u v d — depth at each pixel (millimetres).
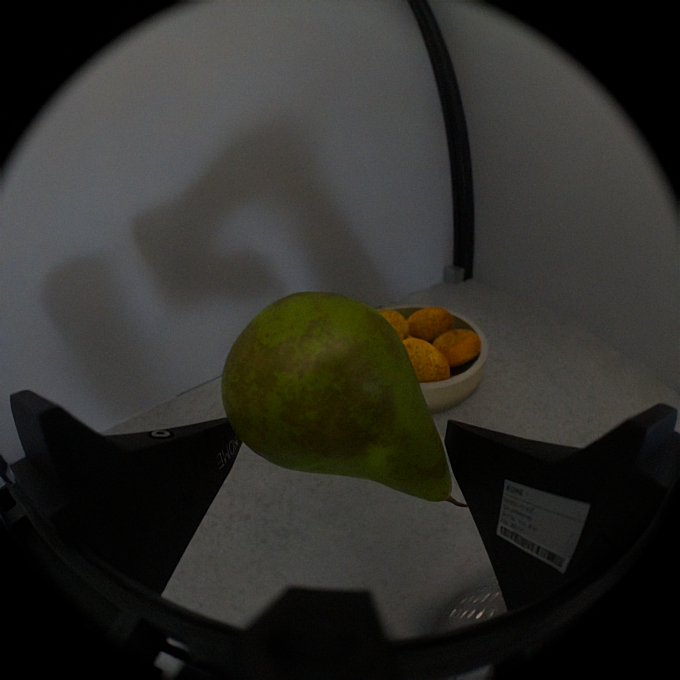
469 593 110
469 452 73
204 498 68
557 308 429
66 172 150
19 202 107
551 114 212
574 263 352
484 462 64
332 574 166
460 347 304
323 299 75
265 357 66
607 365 280
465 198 493
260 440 66
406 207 473
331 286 466
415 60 300
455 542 170
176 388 388
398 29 235
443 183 492
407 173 437
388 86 322
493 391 311
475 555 153
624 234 212
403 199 461
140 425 339
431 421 82
